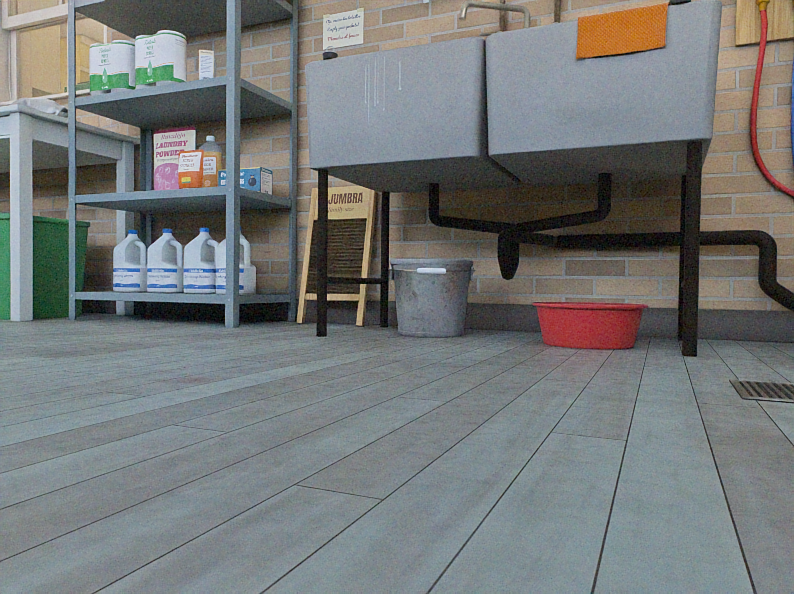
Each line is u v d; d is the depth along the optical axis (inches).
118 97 97.60
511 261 80.89
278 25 105.68
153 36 95.88
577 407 33.88
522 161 69.74
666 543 16.11
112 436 26.38
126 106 101.35
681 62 58.57
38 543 15.66
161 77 95.20
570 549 15.64
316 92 74.53
